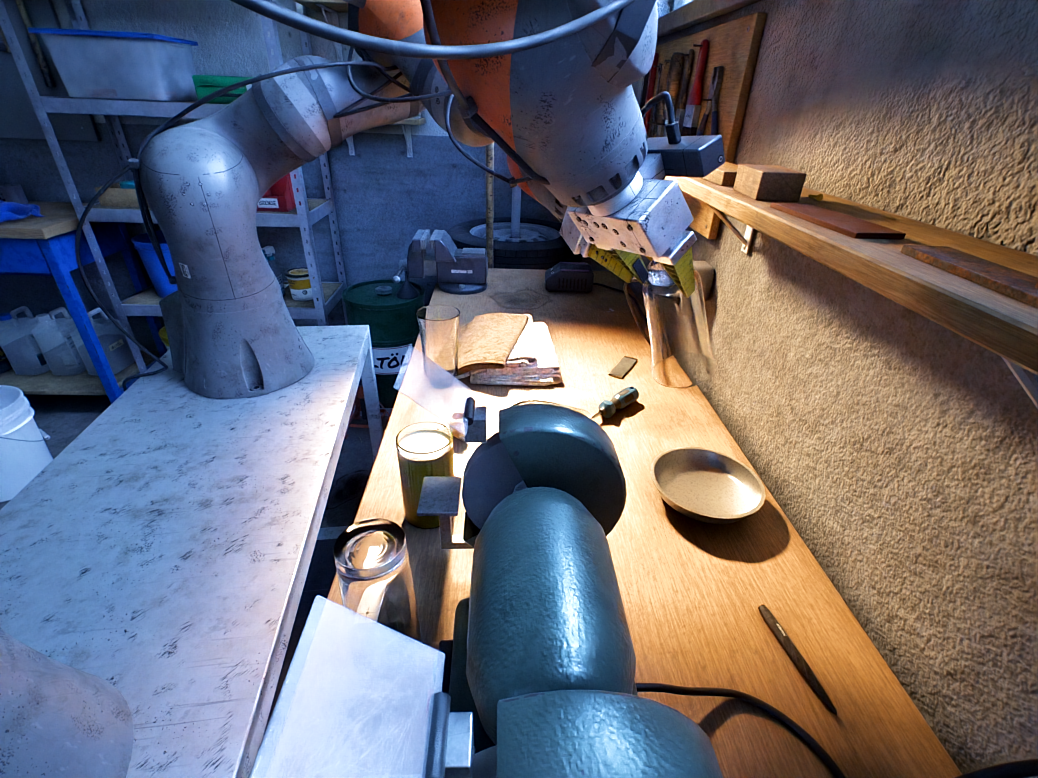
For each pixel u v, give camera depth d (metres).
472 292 1.456
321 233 2.472
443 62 0.328
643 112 0.472
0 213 1.947
